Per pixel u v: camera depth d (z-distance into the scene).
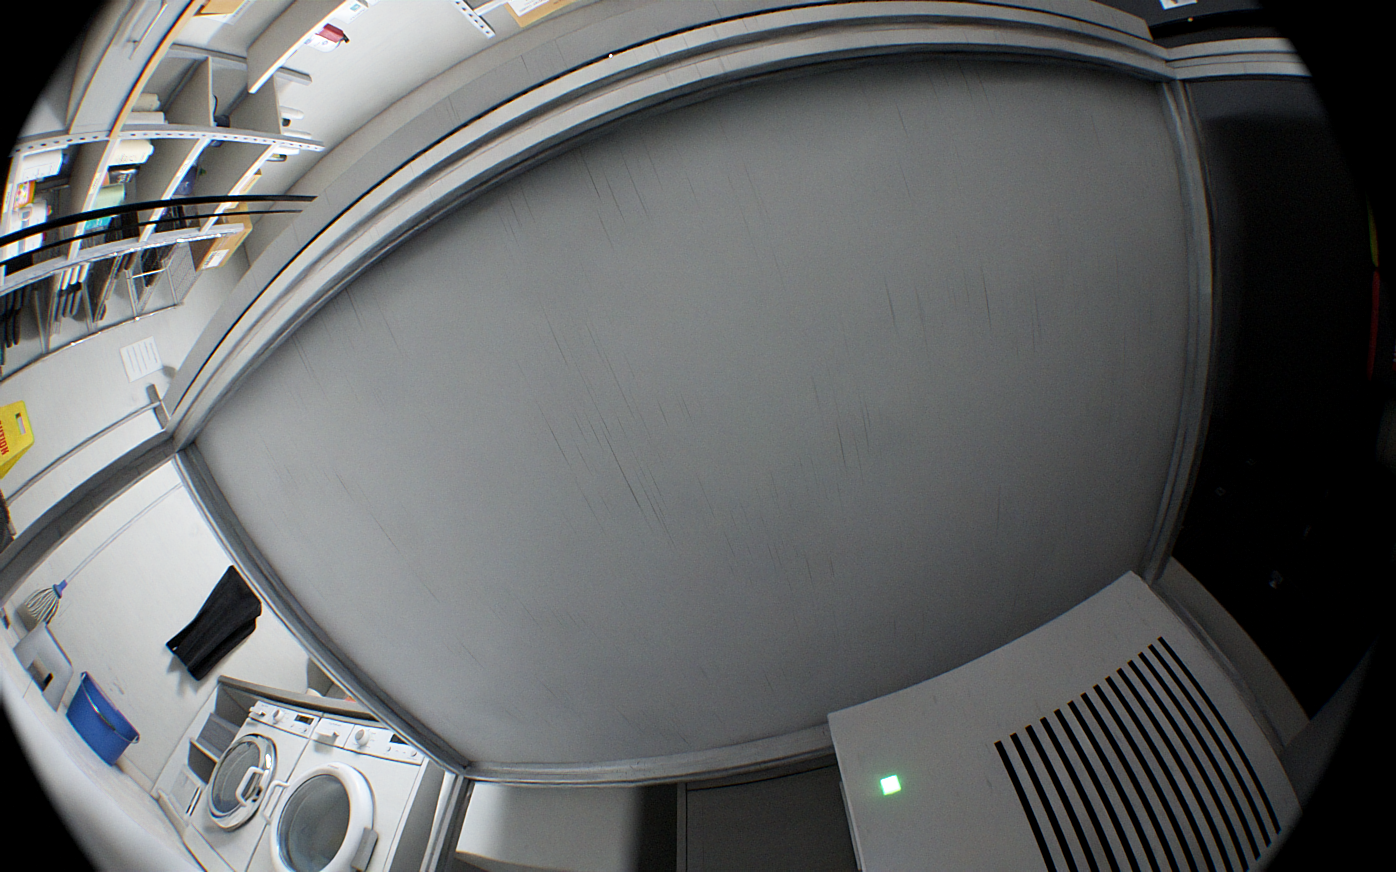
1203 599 0.406
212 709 0.973
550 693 0.510
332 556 0.419
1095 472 0.364
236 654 1.291
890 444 0.350
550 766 0.614
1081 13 0.135
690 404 0.336
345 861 0.431
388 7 0.829
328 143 1.528
